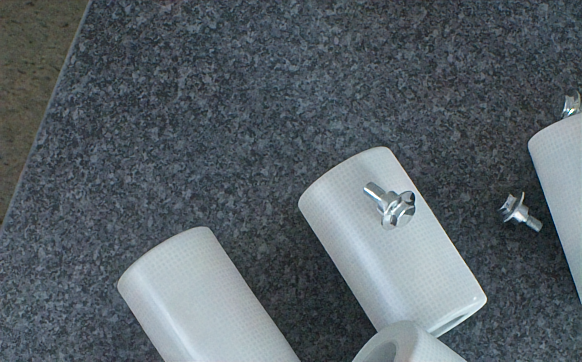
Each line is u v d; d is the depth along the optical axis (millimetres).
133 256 536
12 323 531
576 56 553
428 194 541
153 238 537
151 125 546
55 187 541
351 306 532
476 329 531
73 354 529
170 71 551
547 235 538
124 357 528
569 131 502
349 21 555
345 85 550
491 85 550
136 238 537
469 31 555
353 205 496
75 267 535
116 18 556
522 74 551
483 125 547
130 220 539
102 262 536
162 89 549
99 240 537
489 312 532
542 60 552
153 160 544
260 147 545
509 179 542
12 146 1557
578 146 500
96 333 530
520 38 554
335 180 498
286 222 539
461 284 493
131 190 541
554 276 535
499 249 537
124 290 502
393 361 465
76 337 530
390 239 492
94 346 529
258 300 533
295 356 498
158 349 503
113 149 545
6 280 534
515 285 534
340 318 531
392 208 479
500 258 536
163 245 492
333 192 499
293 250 537
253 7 556
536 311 532
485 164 543
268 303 532
